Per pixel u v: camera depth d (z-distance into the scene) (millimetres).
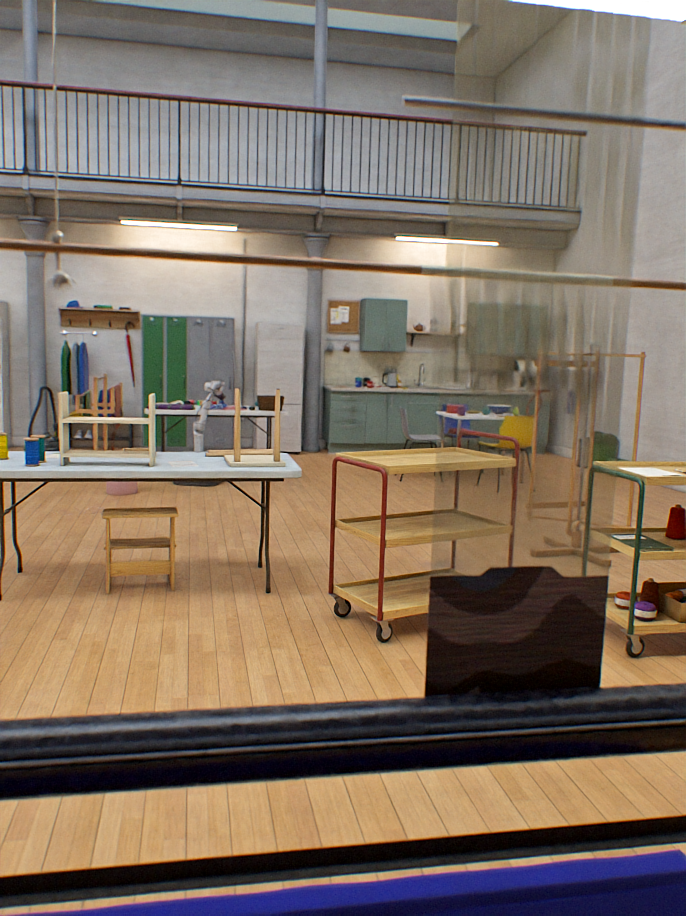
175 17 12037
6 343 10281
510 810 2480
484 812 2465
